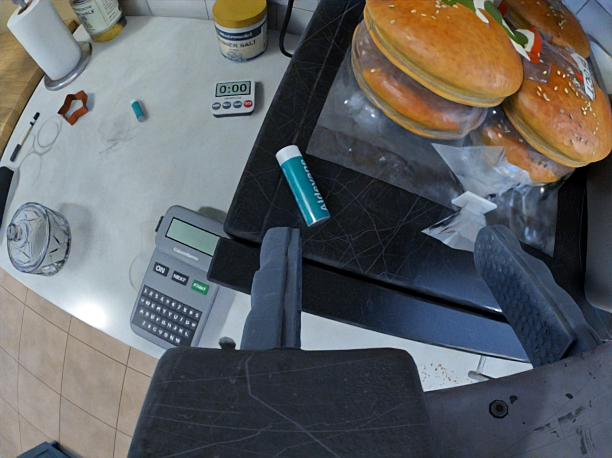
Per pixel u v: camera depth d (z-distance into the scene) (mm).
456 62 134
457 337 196
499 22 137
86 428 1164
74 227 465
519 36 150
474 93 149
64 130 493
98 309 447
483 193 192
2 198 443
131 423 1205
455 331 197
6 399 1103
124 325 447
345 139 212
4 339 1182
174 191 490
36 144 484
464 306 206
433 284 199
